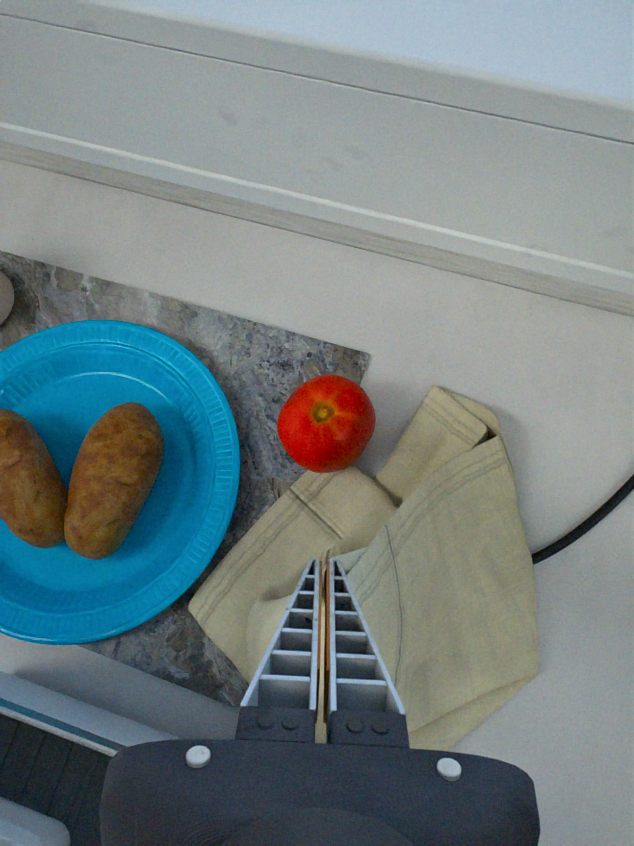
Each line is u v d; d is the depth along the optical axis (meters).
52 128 0.403
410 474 0.476
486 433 0.463
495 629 0.427
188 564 0.461
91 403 0.518
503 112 0.273
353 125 0.312
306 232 0.543
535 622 0.432
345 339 0.517
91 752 0.339
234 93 0.319
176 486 0.493
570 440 0.478
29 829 0.309
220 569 0.469
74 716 0.412
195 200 0.554
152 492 0.494
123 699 0.460
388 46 0.268
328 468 0.448
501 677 0.422
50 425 0.517
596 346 0.495
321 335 0.520
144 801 0.155
